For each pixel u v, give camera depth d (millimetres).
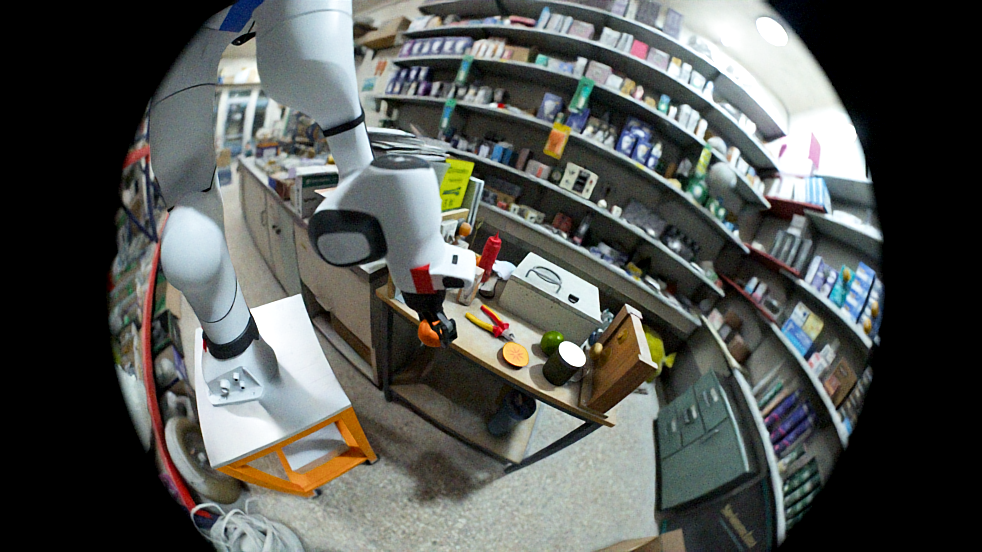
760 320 784
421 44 1275
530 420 975
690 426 914
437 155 748
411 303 332
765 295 733
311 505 364
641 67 906
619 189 1608
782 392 363
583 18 878
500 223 1761
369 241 218
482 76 1573
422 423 959
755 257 996
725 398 765
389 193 201
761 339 790
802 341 330
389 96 1604
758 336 840
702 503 476
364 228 208
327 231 194
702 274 1306
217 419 127
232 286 182
